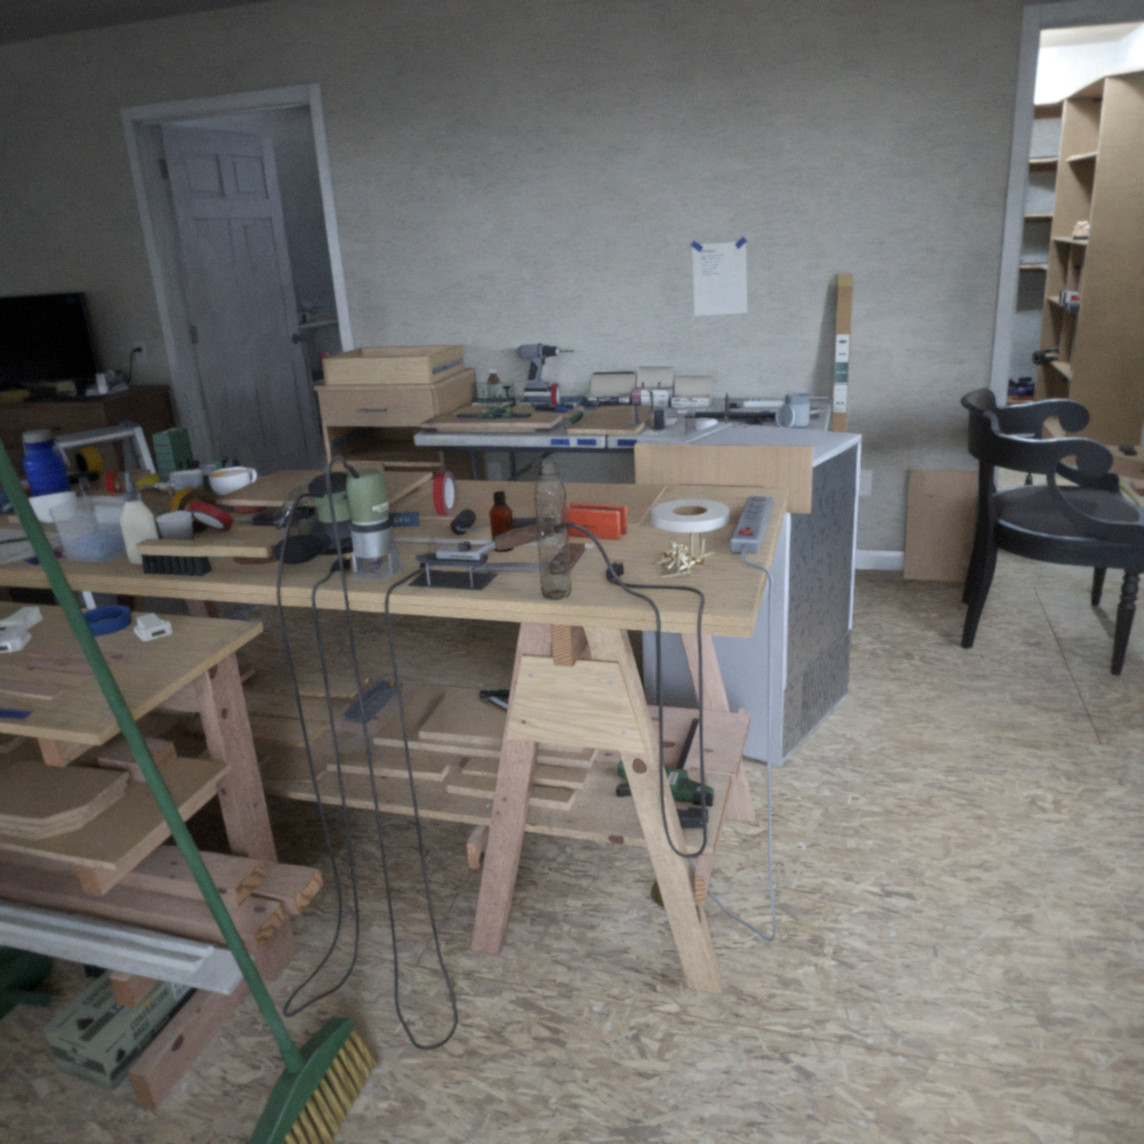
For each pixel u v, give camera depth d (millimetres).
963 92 3318
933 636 3352
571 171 3803
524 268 3999
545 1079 1697
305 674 2590
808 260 3665
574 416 3599
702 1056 1725
